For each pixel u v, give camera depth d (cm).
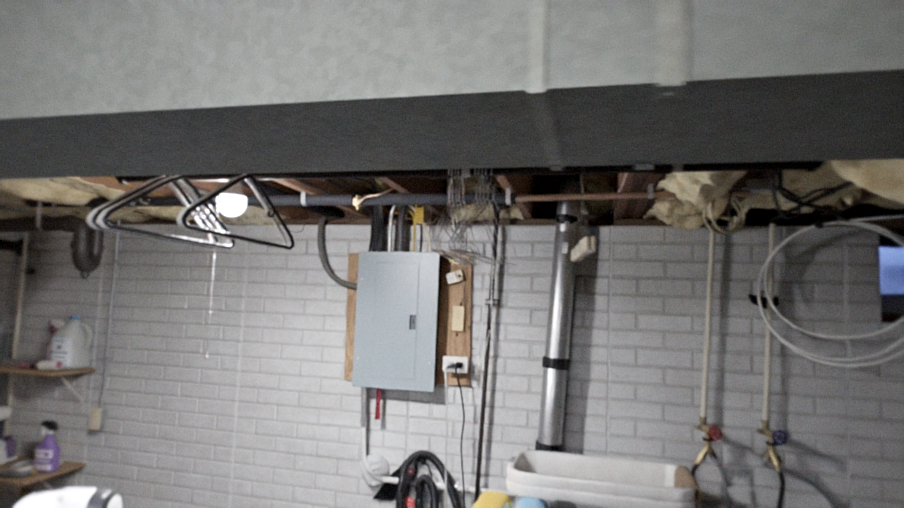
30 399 321.5
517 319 259.8
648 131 67.1
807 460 226.8
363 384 263.0
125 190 238.5
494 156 80.8
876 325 225.3
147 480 298.9
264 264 293.9
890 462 220.1
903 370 221.7
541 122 64.7
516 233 263.6
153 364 305.1
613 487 194.0
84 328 317.7
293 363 284.8
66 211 290.6
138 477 300.4
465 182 267.4
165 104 66.4
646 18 53.9
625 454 243.8
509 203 204.7
